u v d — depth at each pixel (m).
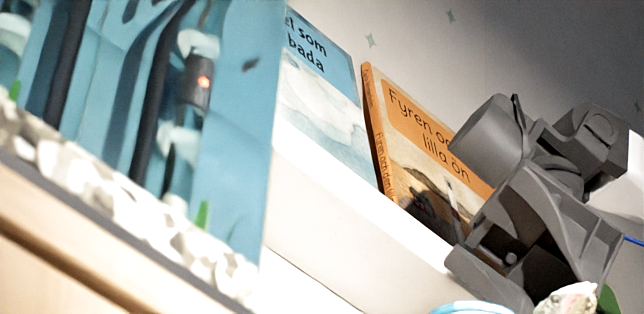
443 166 1.698
